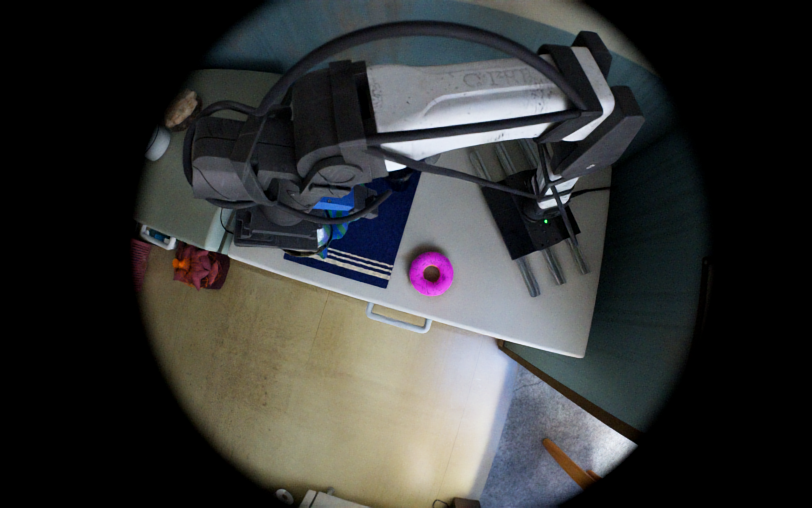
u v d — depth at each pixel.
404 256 0.626
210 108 0.162
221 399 1.316
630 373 0.511
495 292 0.615
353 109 0.154
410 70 0.169
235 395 1.324
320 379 1.356
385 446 1.301
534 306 0.611
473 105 0.168
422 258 0.591
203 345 1.366
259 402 1.323
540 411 1.344
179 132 0.647
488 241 0.636
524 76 0.170
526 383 1.370
